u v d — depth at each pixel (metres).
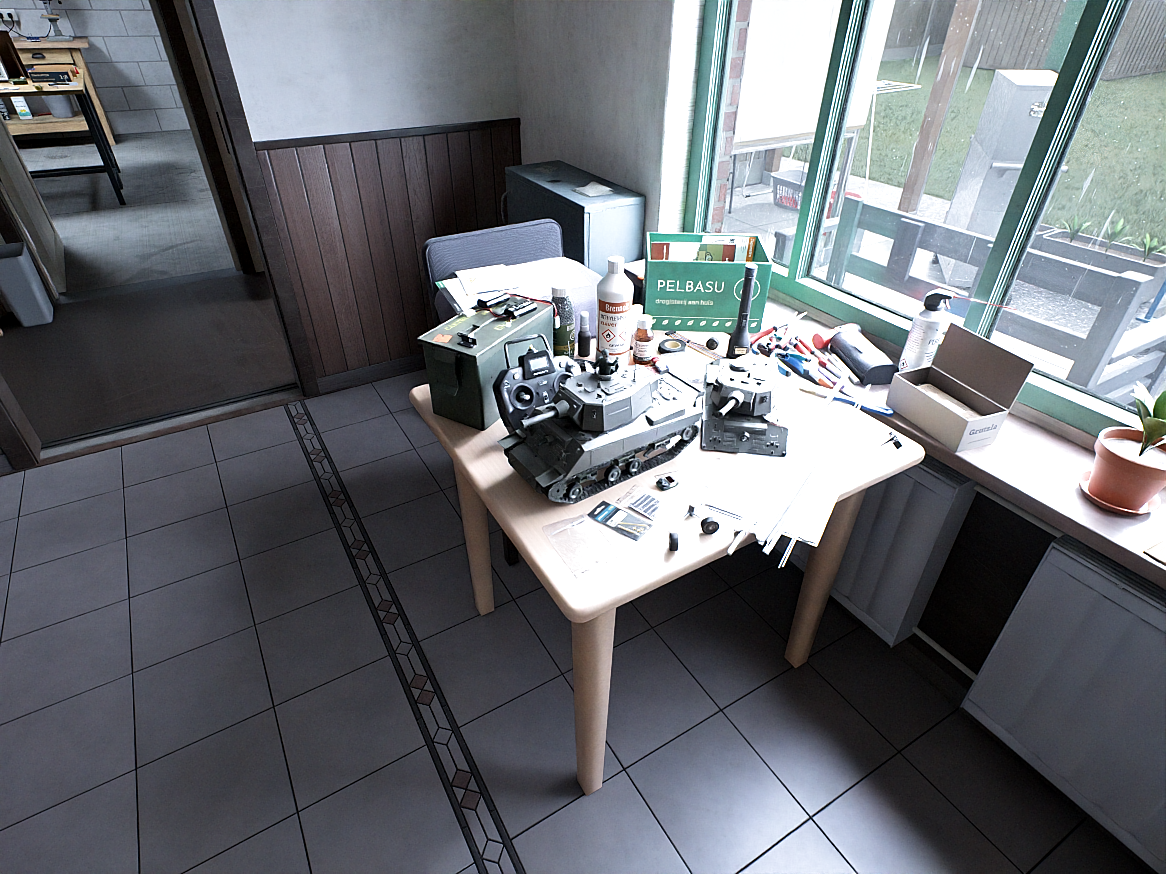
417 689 1.762
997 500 1.436
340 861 1.430
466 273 1.905
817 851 1.449
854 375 1.613
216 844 1.460
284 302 2.710
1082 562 1.257
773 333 1.756
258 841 1.464
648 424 1.260
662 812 1.510
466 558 2.153
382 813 1.508
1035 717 1.440
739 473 1.310
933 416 1.409
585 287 1.833
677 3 1.886
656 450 1.379
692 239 1.915
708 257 1.930
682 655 1.852
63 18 6.781
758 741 1.649
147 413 2.850
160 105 7.473
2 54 5.027
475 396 1.385
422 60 2.549
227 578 2.083
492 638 1.896
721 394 1.378
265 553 2.171
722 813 1.510
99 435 2.715
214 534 2.244
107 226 4.860
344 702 1.732
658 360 1.660
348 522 2.293
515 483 1.288
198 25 2.163
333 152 2.540
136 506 2.361
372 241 2.777
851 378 1.610
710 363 1.623
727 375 1.423
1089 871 1.431
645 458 1.356
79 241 4.592
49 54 6.423
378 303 2.922
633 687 1.769
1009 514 1.453
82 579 2.082
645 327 1.624
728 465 1.338
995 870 1.427
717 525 1.160
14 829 1.493
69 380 3.071
